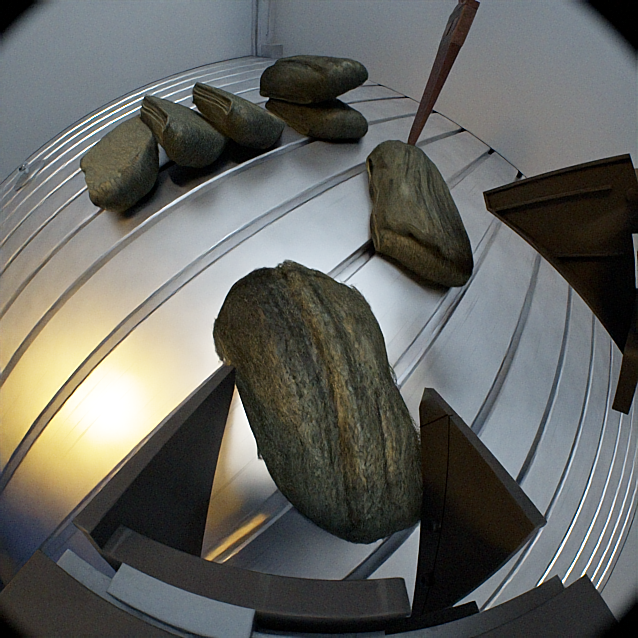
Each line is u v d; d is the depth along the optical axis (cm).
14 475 6.4
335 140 19.5
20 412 8.2
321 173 17.1
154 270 12.7
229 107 13.0
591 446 11.4
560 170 5.2
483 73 18.1
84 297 11.6
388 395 8.8
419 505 7.2
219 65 31.3
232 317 10.0
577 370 13.9
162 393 10.5
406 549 8.8
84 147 18.0
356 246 14.7
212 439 7.6
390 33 20.9
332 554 8.6
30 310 10.6
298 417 8.1
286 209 16.3
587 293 6.0
